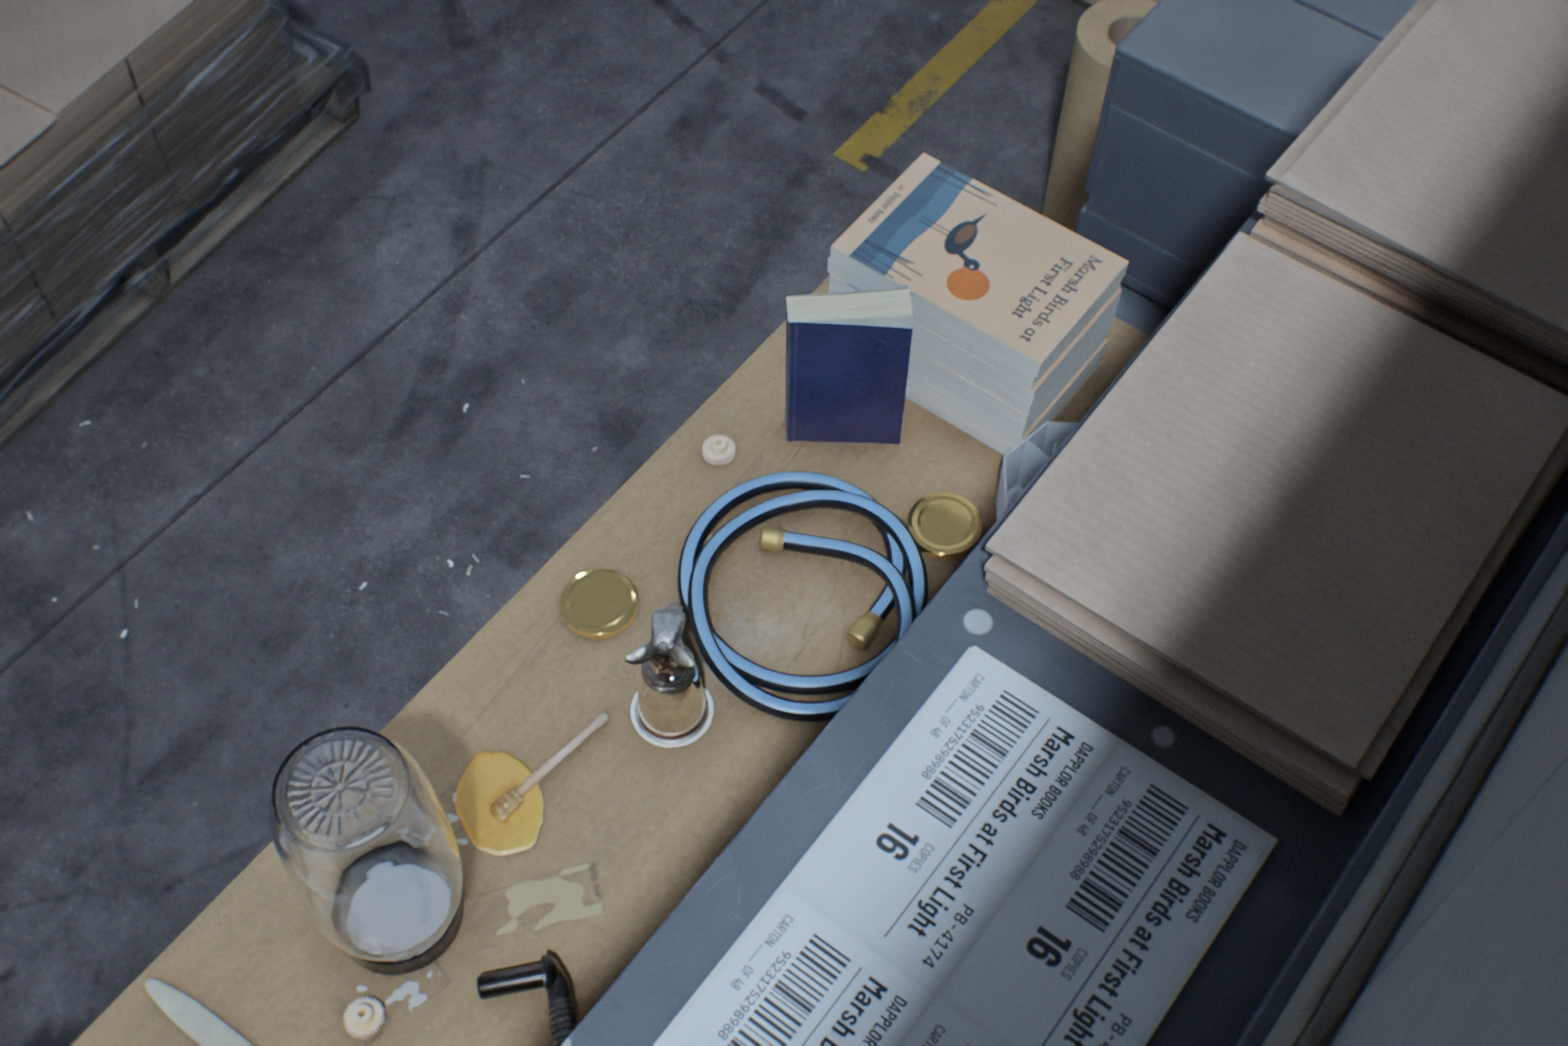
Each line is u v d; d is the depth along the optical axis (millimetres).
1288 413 961
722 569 1610
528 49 3295
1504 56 1094
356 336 2914
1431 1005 527
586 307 2952
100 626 2607
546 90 3236
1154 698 909
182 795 2460
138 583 2649
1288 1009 1307
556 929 1421
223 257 3006
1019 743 891
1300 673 873
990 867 854
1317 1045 852
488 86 3240
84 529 2701
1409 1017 561
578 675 1549
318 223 3051
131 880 2391
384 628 2610
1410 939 720
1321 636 885
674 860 1454
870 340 1556
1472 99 1072
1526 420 959
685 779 1495
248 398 2842
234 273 2987
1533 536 966
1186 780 884
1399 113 1066
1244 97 1653
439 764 1500
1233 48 1690
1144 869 854
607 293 2969
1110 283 1603
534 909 1430
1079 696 909
